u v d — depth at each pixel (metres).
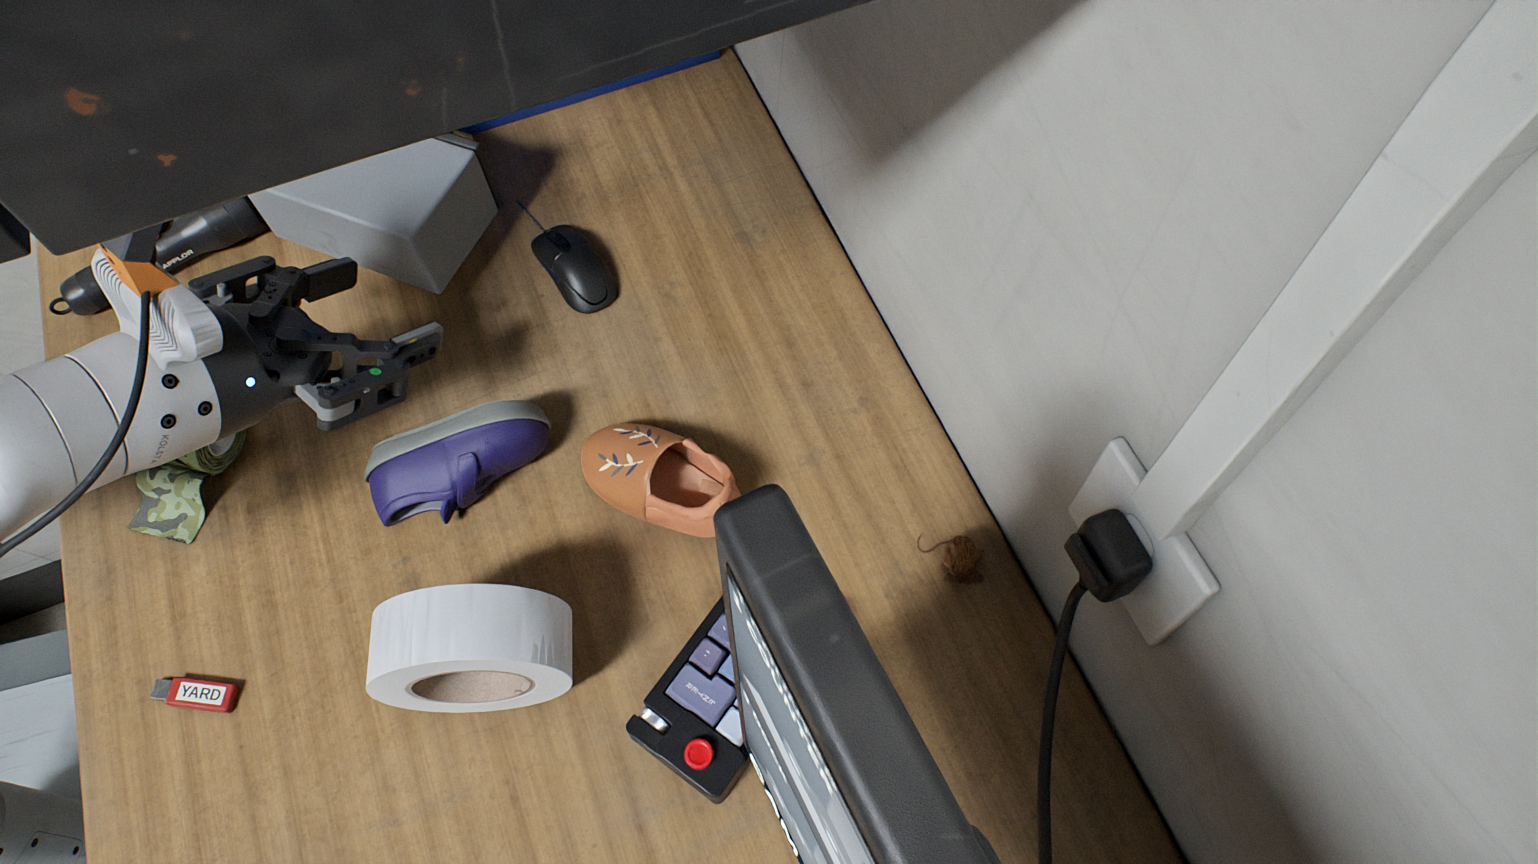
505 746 0.634
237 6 0.238
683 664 0.634
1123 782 0.615
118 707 0.651
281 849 0.609
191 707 0.644
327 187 0.727
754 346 0.765
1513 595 0.309
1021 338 0.569
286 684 0.656
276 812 0.619
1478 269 0.282
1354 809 0.423
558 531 0.700
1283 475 0.395
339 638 0.669
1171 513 0.451
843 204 0.778
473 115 0.291
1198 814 0.564
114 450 0.480
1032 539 0.654
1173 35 0.367
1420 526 0.335
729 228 0.817
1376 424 0.339
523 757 0.631
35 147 0.247
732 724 0.610
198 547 0.701
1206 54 0.355
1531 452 0.286
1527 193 0.262
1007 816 0.608
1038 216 0.505
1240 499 0.427
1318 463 0.373
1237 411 0.382
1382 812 0.406
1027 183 0.504
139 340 0.503
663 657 0.657
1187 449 0.422
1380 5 0.282
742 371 0.755
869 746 0.241
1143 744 0.602
